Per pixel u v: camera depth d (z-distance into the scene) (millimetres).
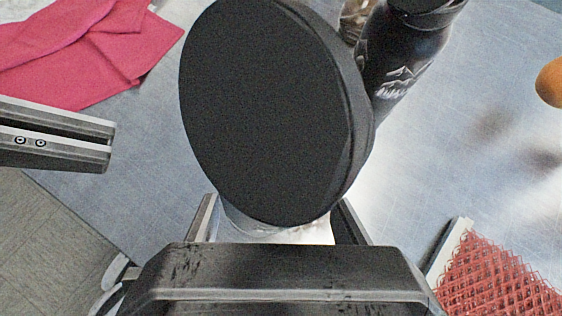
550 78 389
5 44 461
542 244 390
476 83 479
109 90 448
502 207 406
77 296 1134
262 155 78
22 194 1265
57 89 440
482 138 443
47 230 1216
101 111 436
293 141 70
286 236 381
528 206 408
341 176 64
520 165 430
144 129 428
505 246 387
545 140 446
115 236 374
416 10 214
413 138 439
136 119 433
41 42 464
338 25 513
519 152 437
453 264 362
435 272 355
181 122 434
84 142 135
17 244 1193
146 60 470
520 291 365
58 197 389
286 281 98
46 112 130
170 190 397
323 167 66
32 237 1204
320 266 105
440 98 466
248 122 77
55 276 1156
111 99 444
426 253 380
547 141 446
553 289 371
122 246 370
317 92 61
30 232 1211
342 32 489
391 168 421
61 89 440
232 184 91
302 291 95
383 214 396
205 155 95
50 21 478
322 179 68
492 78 484
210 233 152
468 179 419
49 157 128
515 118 458
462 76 483
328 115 61
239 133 81
